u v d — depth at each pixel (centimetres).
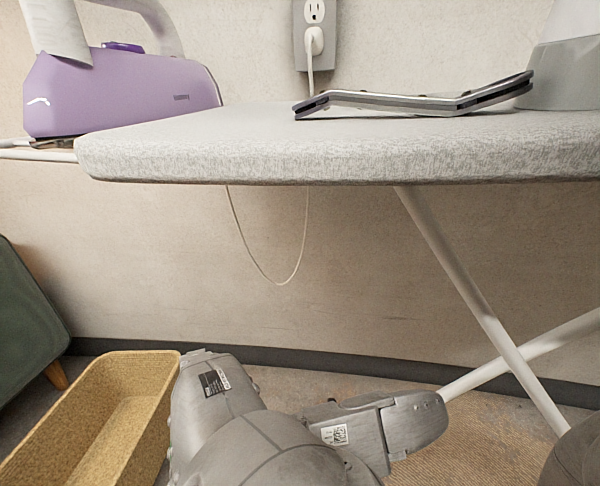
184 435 12.2
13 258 81.4
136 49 33.7
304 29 50.5
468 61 53.9
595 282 72.1
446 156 16.2
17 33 62.3
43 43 26.1
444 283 77.7
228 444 9.5
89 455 84.6
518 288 75.5
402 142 16.5
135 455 68.1
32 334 86.2
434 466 78.8
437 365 92.7
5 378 81.5
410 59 54.6
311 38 44.1
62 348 95.5
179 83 37.3
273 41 56.0
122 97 30.3
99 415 88.7
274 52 56.8
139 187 75.4
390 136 17.0
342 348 95.7
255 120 26.9
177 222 79.3
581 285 72.9
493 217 67.2
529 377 43.9
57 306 102.5
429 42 53.2
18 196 81.7
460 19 51.5
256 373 102.8
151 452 74.6
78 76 27.4
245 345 101.1
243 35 56.2
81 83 27.4
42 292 89.5
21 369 84.6
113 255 88.2
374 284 81.0
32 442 72.2
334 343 95.0
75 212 82.0
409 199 32.9
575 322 46.4
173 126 24.3
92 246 87.4
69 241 87.5
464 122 19.5
